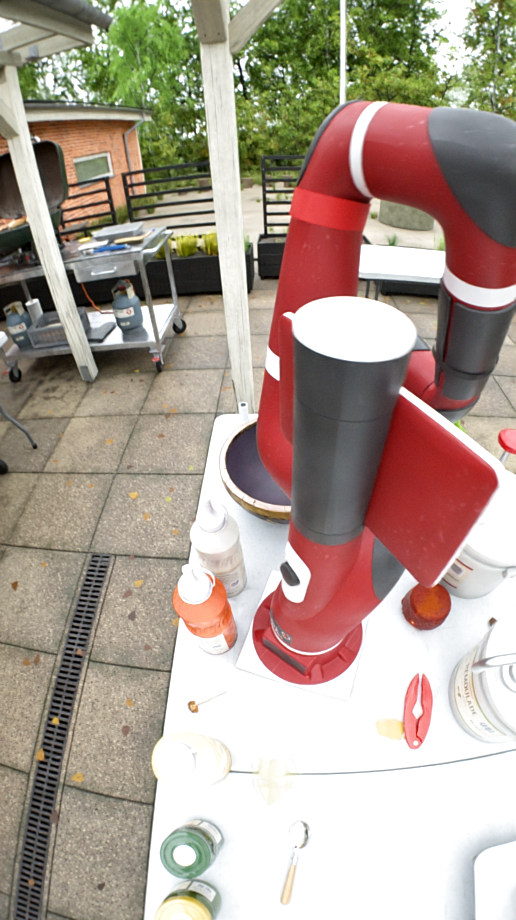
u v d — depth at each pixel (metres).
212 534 0.603
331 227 0.356
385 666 0.639
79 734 1.118
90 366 2.522
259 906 0.361
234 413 2.309
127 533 1.742
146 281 2.173
